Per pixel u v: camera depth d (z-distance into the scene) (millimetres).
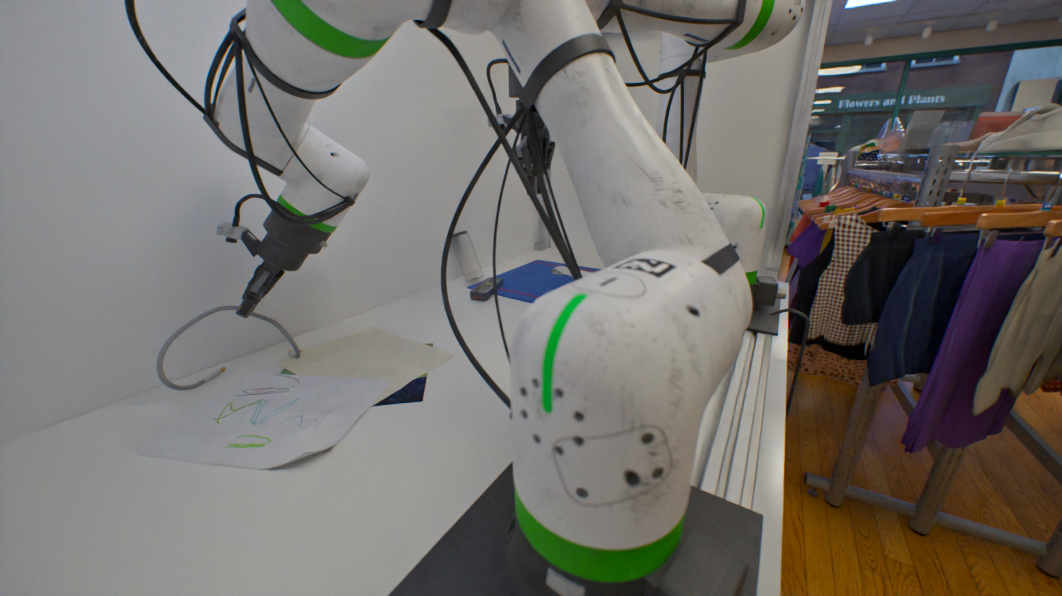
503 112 1352
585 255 1572
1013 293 877
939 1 3701
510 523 339
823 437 1798
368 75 913
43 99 522
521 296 1097
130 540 398
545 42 387
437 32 397
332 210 640
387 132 982
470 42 1168
